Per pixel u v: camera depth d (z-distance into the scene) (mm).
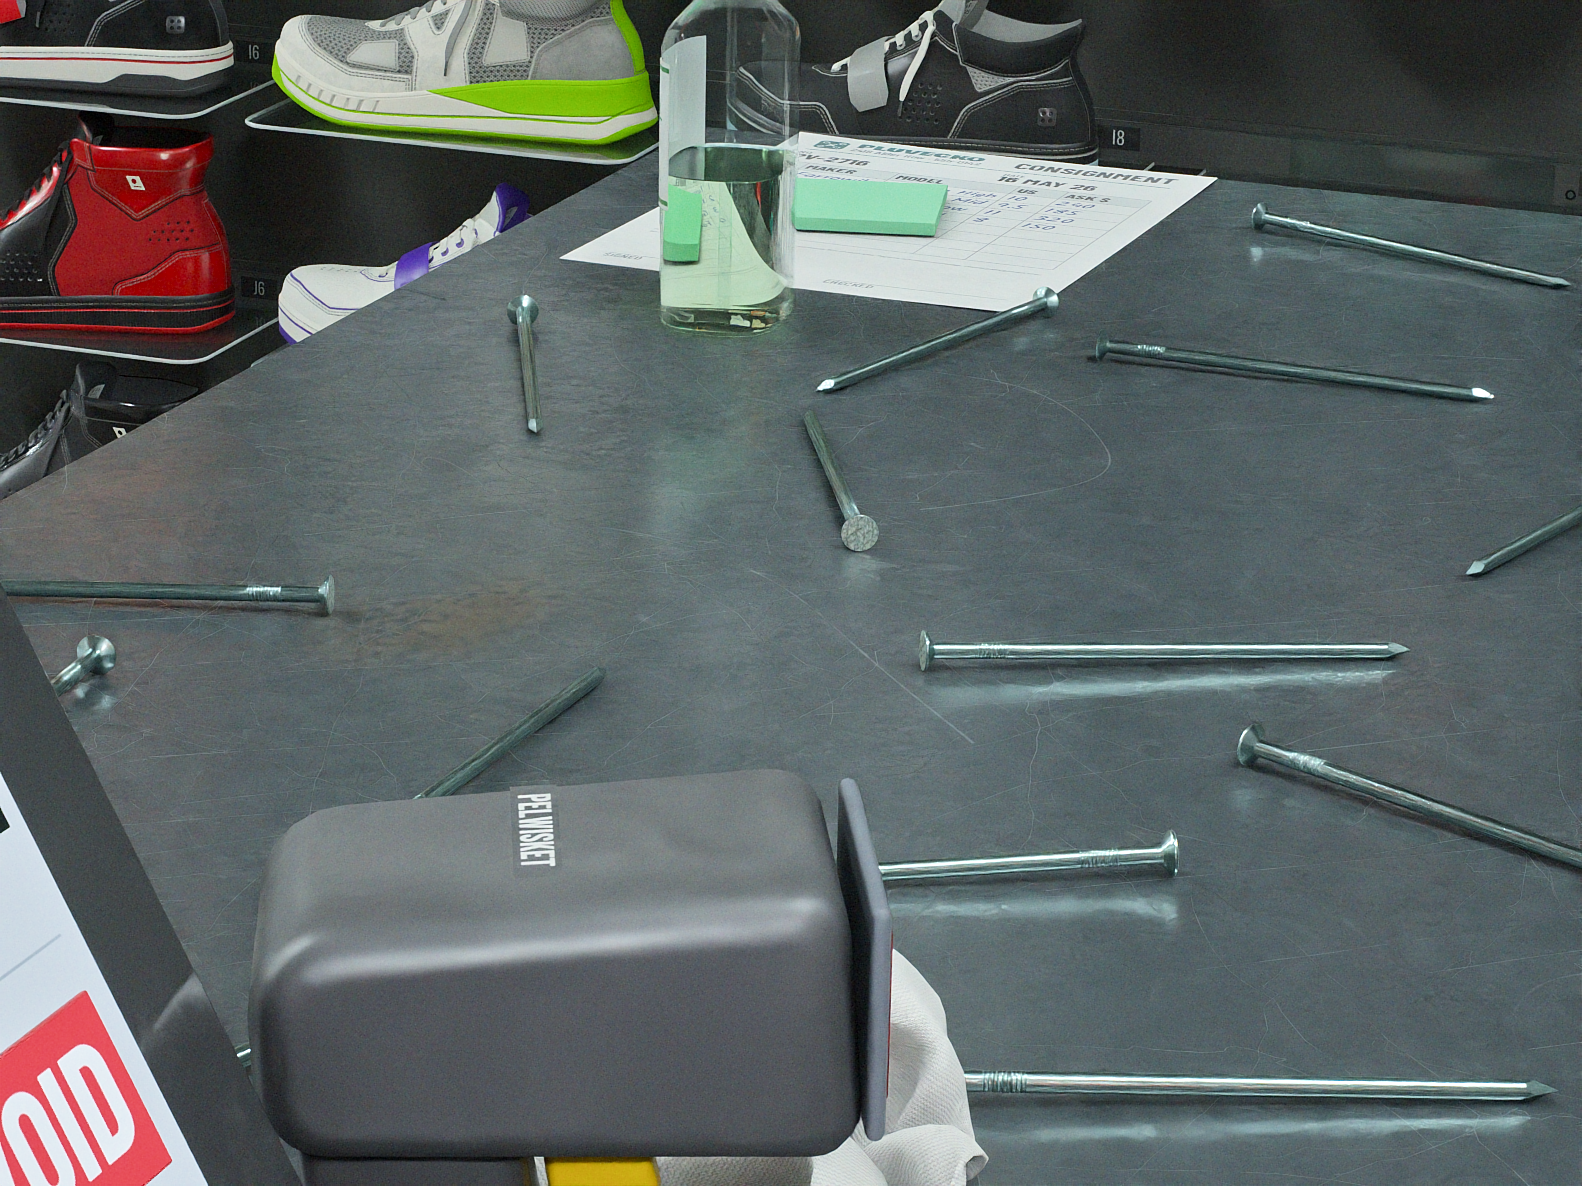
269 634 1305
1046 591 1362
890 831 1159
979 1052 1021
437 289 1719
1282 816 1176
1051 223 1851
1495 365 1640
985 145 3003
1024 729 1238
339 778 1188
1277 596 1362
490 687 1263
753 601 1346
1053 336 1668
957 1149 883
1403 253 1801
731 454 1502
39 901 613
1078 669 1290
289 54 3191
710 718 1241
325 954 648
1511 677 1291
